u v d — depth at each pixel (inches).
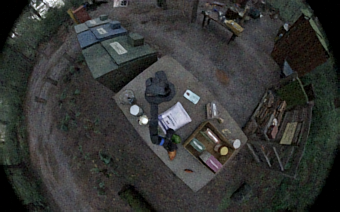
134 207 47.79
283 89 51.73
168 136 24.40
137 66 39.51
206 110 33.59
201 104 34.26
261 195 49.88
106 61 32.21
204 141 31.55
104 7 123.28
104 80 31.81
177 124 31.47
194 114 33.68
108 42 36.58
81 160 61.82
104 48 34.94
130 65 36.02
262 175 53.31
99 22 46.26
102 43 35.37
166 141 24.72
